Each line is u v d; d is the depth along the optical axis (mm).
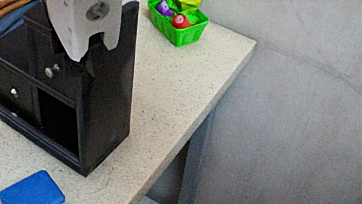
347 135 944
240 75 1000
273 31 892
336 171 1017
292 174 1094
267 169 1128
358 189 1013
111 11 373
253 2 876
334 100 911
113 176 648
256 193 1202
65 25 379
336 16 803
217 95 812
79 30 372
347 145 959
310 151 1023
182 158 1271
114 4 368
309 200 1116
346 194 1041
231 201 1275
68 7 355
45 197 569
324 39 844
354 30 799
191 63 844
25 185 577
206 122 1031
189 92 789
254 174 1162
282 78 947
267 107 1014
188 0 841
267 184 1160
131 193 632
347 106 903
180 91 788
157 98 770
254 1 874
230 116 1087
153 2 897
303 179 1085
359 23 786
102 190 629
